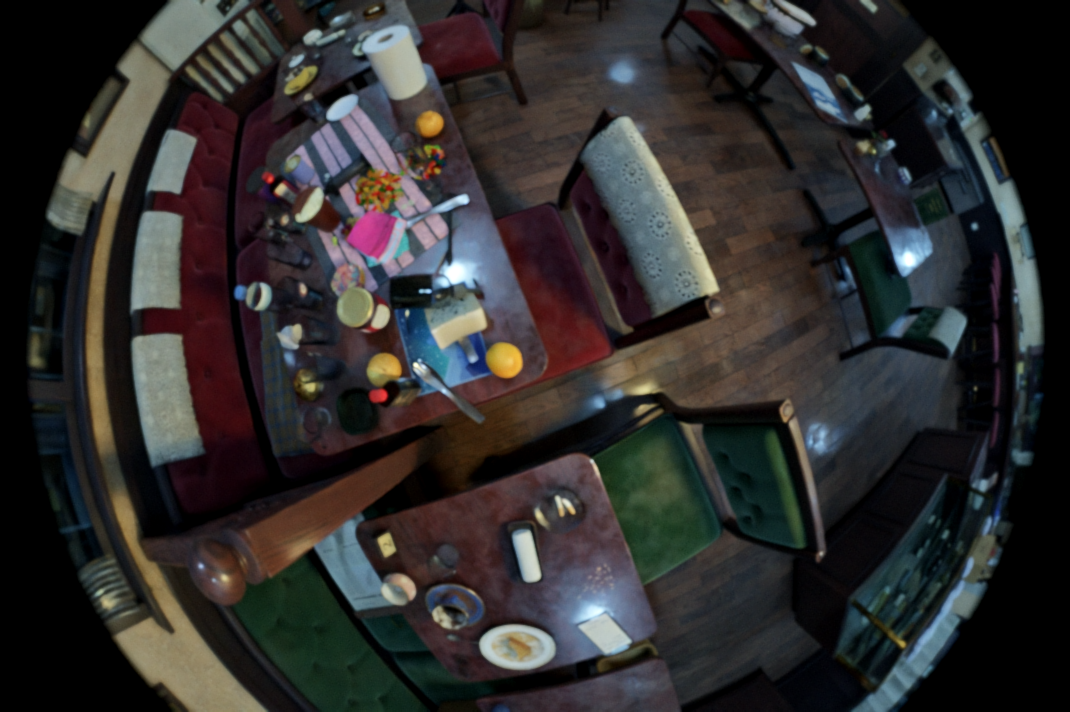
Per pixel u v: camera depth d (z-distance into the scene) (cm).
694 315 66.5
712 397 141.2
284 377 98.5
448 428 141.5
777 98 149.4
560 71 149.7
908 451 128.6
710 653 133.5
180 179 68.9
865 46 67.1
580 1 154.1
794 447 61.2
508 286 79.3
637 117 147.8
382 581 76.0
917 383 139.3
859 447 138.5
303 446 97.6
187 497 56.2
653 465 100.0
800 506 64.2
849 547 107.6
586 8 153.5
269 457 105.8
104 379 37.1
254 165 105.3
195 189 79.1
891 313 101.3
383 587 71.3
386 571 76.2
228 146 98.3
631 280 80.9
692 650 134.0
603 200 76.6
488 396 78.2
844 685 67.0
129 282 52.0
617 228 76.2
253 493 85.2
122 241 45.8
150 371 55.2
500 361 72.0
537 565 73.6
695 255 62.3
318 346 79.1
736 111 148.3
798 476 62.1
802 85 83.0
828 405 140.1
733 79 143.4
